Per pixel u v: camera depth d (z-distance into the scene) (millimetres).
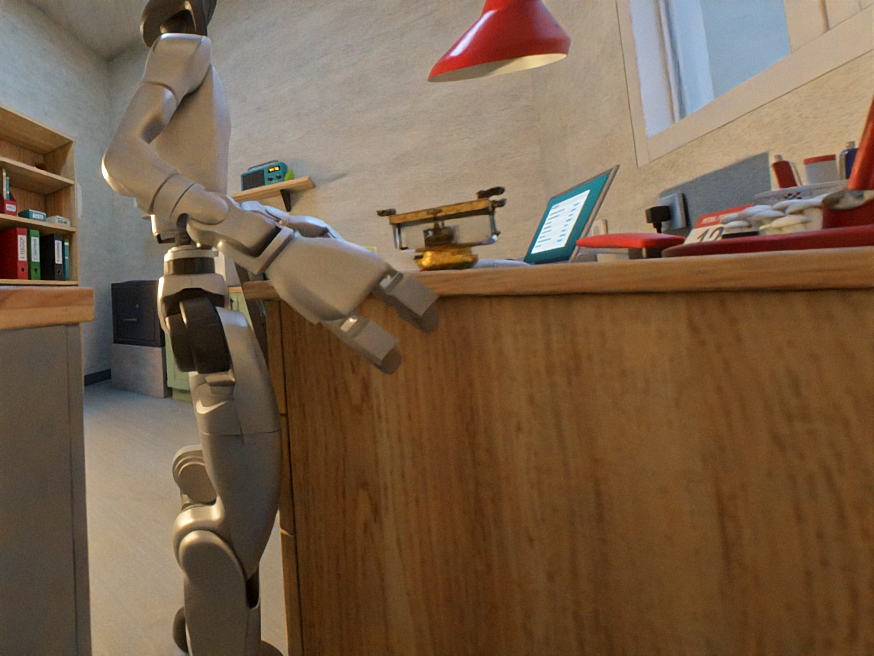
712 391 276
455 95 1660
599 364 312
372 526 423
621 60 941
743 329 268
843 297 243
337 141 1989
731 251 300
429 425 389
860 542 239
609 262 303
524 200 1508
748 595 265
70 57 2880
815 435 249
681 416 285
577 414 320
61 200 2421
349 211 1945
